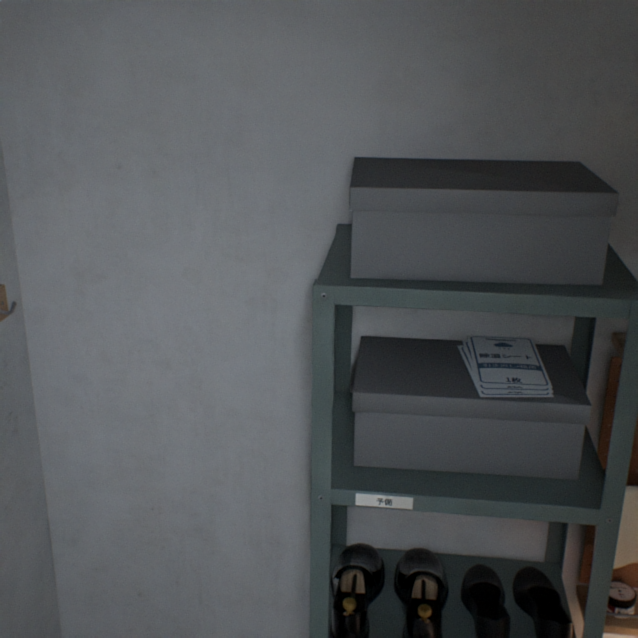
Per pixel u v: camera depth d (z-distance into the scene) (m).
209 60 1.450
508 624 1.417
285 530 1.774
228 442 1.715
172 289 1.609
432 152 1.460
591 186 1.177
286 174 1.504
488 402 1.293
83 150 1.533
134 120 1.502
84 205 1.570
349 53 1.418
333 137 1.471
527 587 1.561
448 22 1.383
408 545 1.751
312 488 1.296
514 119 1.425
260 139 1.487
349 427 1.484
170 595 1.870
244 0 1.409
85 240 1.595
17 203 1.584
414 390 1.319
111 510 1.808
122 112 1.500
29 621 1.774
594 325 1.487
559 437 1.306
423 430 1.326
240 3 1.411
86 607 1.909
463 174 1.251
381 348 1.478
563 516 1.265
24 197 1.578
